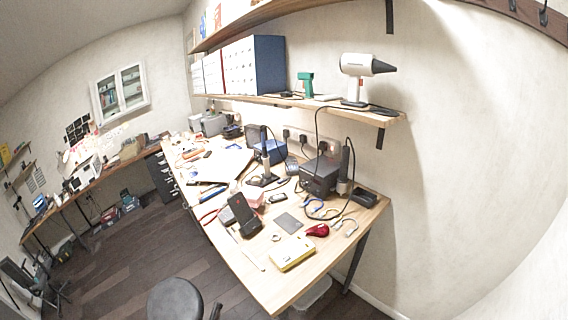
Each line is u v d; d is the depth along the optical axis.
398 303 0.928
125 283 1.064
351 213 0.653
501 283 0.394
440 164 0.509
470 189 0.453
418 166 0.574
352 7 0.431
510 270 0.360
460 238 0.531
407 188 0.642
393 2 0.333
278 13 0.583
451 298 0.625
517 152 0.281
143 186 2.145
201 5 1.013
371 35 0.459
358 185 0.788
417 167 0.579
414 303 0.828
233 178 0.784
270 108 1.014
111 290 0.947
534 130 0.207
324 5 0.487
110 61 1.021
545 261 0.174
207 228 0.597
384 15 0.384
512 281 0.321
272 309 0.388
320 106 0.537
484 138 0.360
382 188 0.728
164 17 1.225
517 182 0.305
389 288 0.938
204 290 1.192
